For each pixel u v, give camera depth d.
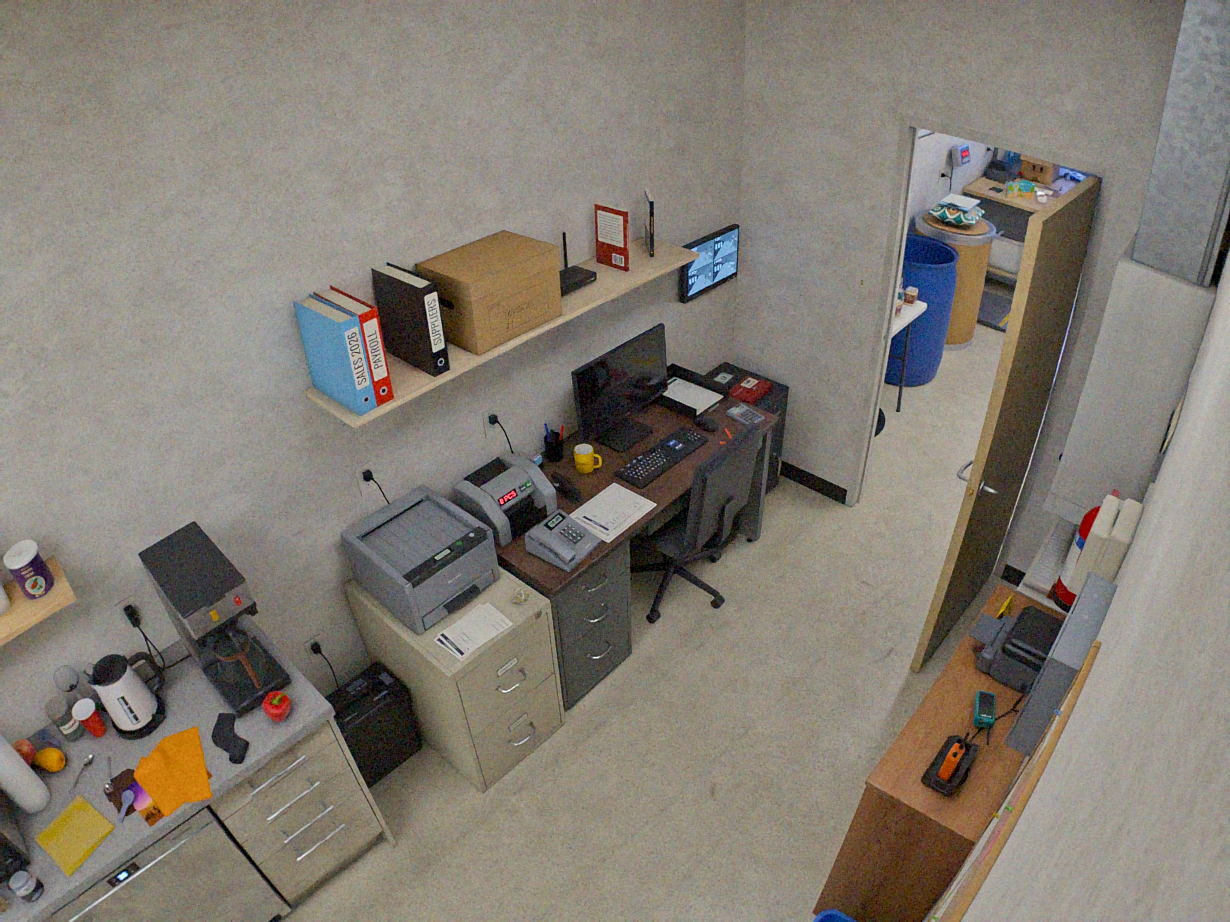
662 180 3.261
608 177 3.011
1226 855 0.156
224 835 1.969
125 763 1.904
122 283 1.777
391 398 2.286
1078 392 3.019
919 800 1.845
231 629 1.949
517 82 2.492
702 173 3.446
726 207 3.688
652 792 2.874
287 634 2.661
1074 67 2.408
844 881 2.207
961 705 2.076
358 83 2.066
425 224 2.464
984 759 1.925
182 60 1.648
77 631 1.994
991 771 1.892
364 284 2.381
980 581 3.542
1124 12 2.179
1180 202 1.878
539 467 3.240
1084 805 0.442
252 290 2.091
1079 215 2.437
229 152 1.864
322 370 2.262
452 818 2.783
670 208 3.376
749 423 3.236
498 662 2.619
